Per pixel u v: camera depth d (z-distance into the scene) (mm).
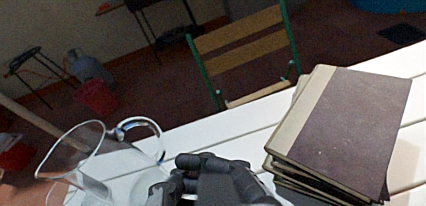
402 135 341
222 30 756
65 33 2289
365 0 1770
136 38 2492
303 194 324
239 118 483
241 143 432
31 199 1481
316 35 1793
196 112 1583
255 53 792
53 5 2067
